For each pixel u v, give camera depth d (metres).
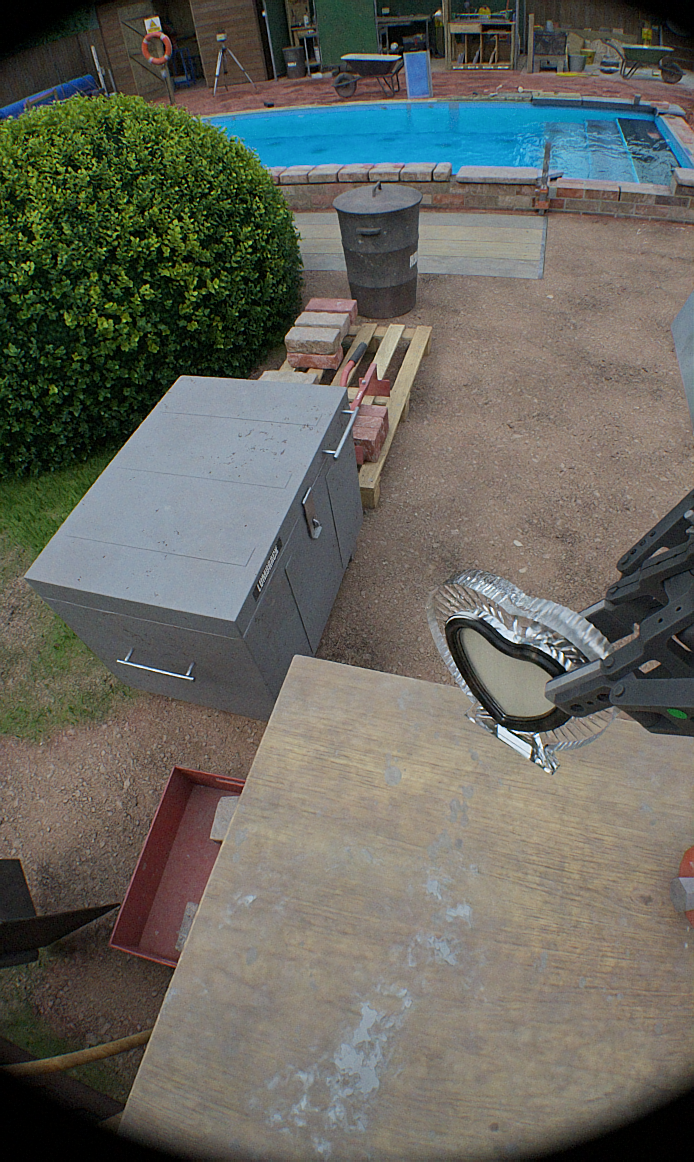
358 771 0.496
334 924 0.418
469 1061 0.350
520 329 2.603
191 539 1.110
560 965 0.384
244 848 0.461
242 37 9.008
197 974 0.401
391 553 1.791
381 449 1.957
